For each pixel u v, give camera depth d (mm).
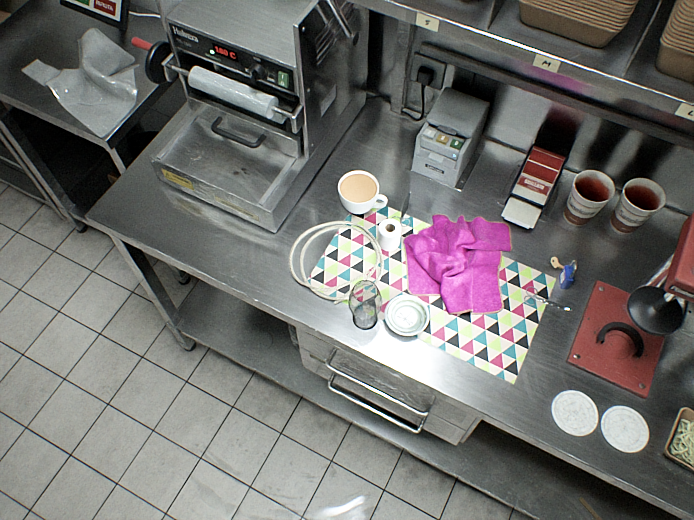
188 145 1414
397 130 1567
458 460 1816
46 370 2188
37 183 2286
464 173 1494
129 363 2201
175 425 2089
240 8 1246
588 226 1420
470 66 1381
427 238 1376
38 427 2086
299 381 1938
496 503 1962
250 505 1960
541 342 1276
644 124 1281
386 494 1976
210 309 2064
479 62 1372
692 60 874
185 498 1971
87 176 2518
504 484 1782
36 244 2452
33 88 1671
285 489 1985
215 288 2104
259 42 1195
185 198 1462
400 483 1993
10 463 2027
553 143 1461
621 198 1336
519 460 1816
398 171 1501
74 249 2440
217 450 2047
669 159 1336
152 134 2152
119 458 2035
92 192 2383
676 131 1269
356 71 1435
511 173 1497
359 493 1978
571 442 1173
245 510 1953
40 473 2011
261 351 1989
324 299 1327
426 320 1276
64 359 2208
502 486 1779
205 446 2054
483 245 1359
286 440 2063
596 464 1153
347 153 1530
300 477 2003
